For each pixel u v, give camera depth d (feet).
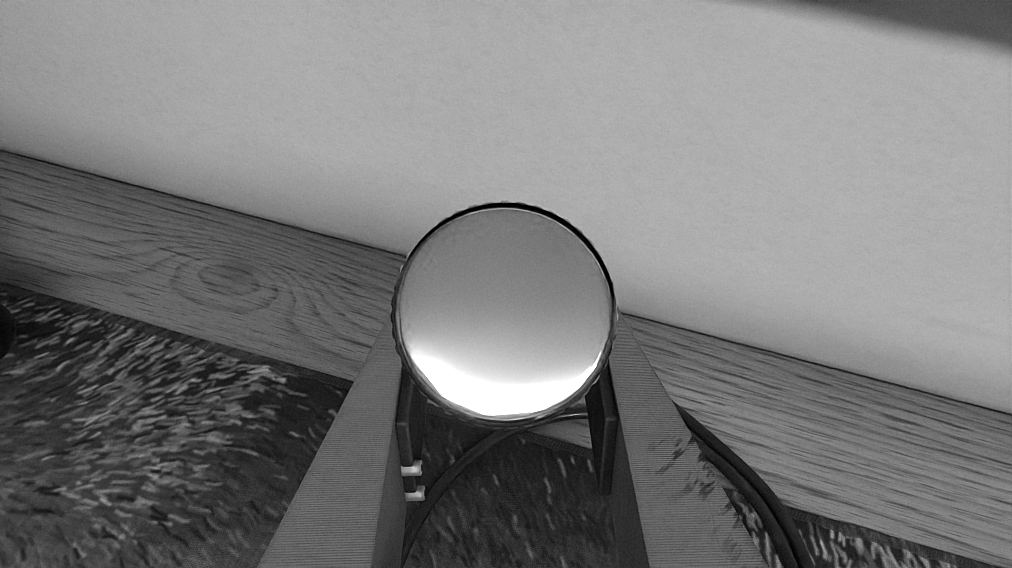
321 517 0.330
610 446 0.396
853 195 0.988
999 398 1.232
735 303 1.226
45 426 1.127
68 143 1.392
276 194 1.338
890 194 0.971
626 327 0.440
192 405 1.159
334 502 0.337
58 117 1.337
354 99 1.101
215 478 1.095
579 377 0.191
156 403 1.158
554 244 0.193
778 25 0.833
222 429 1.139
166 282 1.293
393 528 0.372
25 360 1.188
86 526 1.045
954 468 1.174
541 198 1.157
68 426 1.129
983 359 1.169
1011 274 1.021
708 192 1.053
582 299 0.192
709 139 0.981
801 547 1.065
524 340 0.191
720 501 0.335
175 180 1.391
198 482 1.090
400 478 0.400
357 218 1.328
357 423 0.378
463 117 1.069
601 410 0.401
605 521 1.090
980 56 0.799
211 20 1.057
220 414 1.153
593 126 1.017
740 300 1.217
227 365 1.203
